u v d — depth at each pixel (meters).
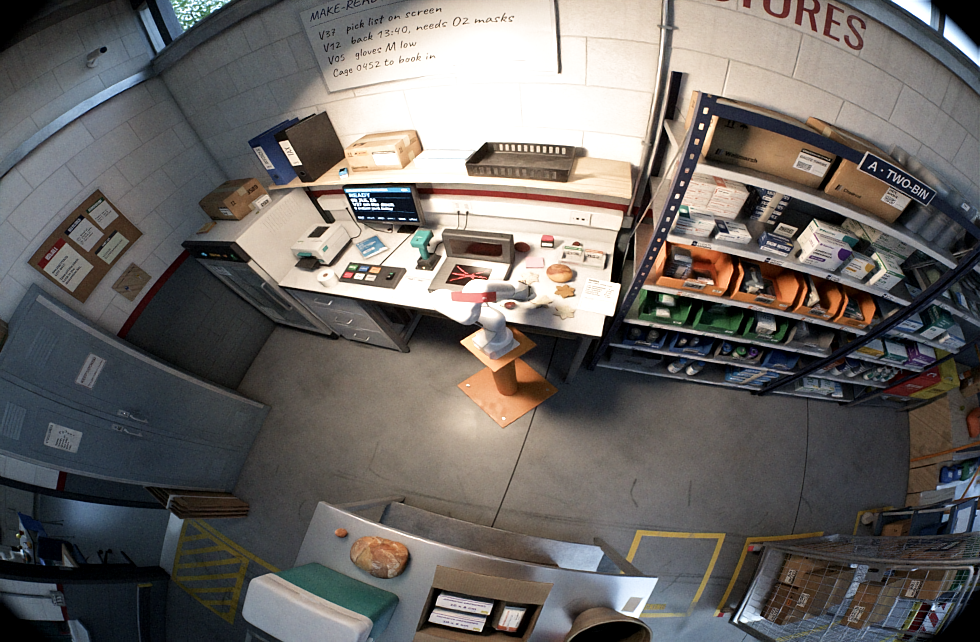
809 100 0.515
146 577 0.892
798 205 0.939
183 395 1.375
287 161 1.215
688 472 1.595
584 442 1.807
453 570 0.657
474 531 1.368
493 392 2.048
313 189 1.672
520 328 2.087
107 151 0.775
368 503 1.237
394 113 1.098
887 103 0.308
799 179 0.564
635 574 0.764
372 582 0.758
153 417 1.168
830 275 0.739
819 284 1.006
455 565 0.801
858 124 0.472
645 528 1.428
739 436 1.665
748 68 0.527
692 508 1.449
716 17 0.391
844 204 0.523
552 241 1.494
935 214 0.351
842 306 0.887
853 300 0.918
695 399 1.867
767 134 0.494
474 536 1.351
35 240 0.577
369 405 2.074
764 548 1.037
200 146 1.337
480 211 1.519
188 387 1.409
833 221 0.907
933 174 0.271
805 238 0.784
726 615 0.823
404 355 2.280
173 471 1.247
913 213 0.414
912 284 0.709
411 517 1.433
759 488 1.423
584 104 0.900
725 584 1.054
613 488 1.613
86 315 0.985
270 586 0.507
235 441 1.767
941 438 0.824
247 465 1.832
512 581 0.625
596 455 1.750
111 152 0.802
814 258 0.735
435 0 0.550
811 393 1.602
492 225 1.648
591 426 1.861
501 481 1.716
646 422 1.829
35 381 0.521
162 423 1.224
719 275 1.100
